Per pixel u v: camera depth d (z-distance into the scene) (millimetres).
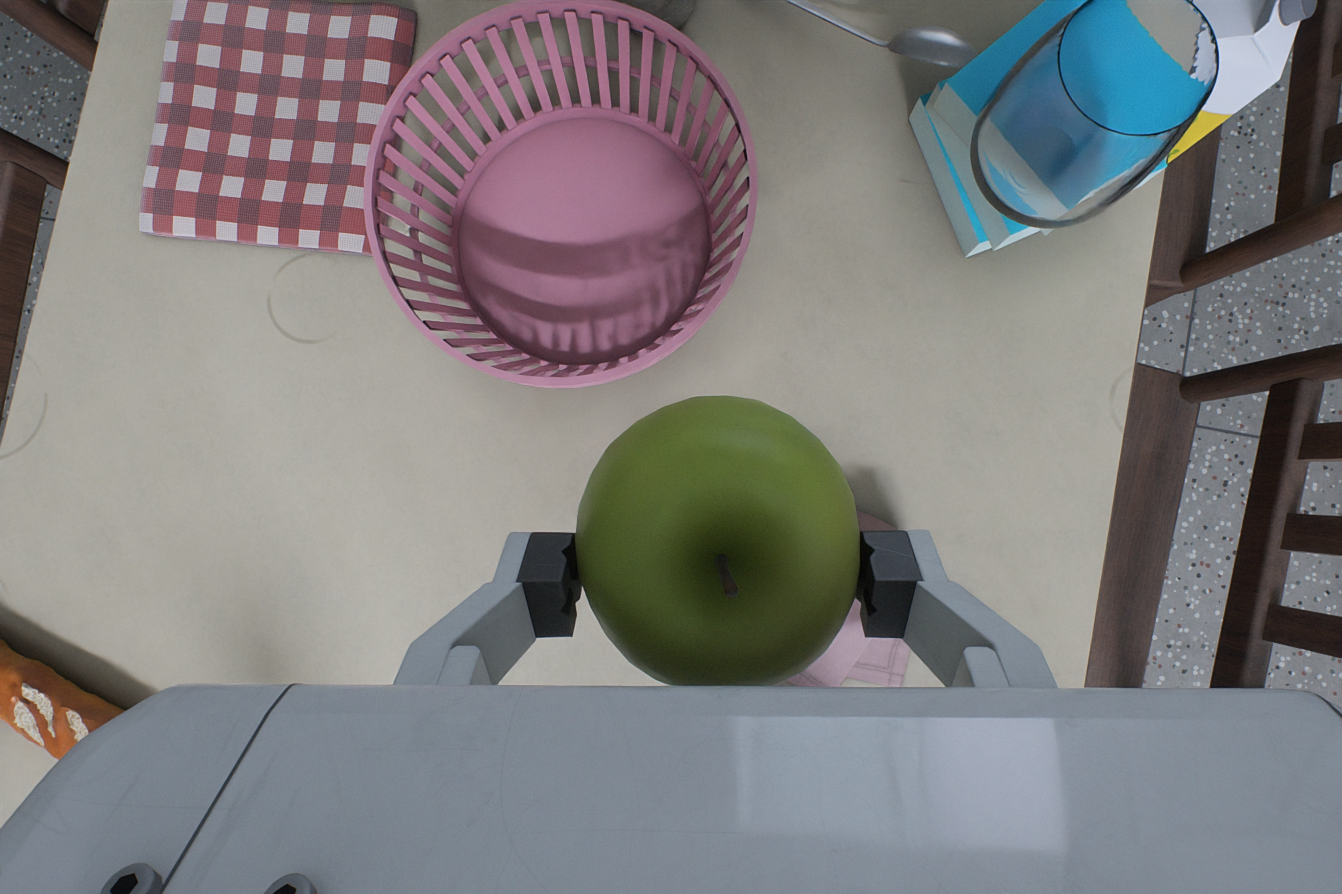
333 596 459
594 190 464
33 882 87
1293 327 1180
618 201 463
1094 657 736
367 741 104
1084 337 449
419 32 480
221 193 471
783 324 458
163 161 471
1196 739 99
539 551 148
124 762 102
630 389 459
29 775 459
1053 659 438
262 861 91
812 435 146
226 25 476
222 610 461
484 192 467
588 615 451
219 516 465
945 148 434
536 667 450
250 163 472
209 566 463
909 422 450
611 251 461
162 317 475
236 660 459
